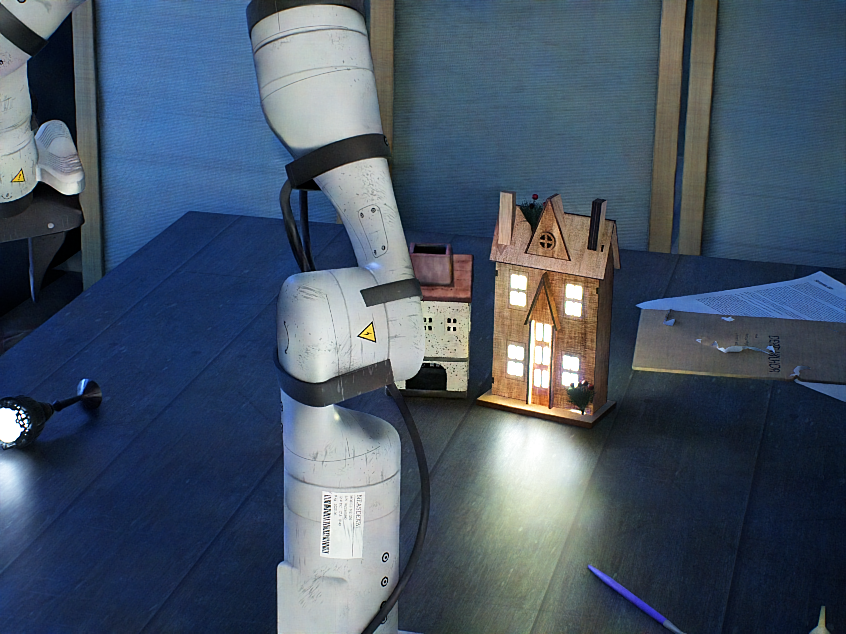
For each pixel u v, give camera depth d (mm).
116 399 2152
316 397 1460
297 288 1464
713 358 2301
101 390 2176
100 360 2265
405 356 1479
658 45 2796
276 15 1506
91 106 2945
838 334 2387
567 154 2852
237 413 2120
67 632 1651
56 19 1642
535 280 2102
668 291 2546
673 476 1984
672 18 2773
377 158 1500
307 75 1491
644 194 2868
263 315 2425
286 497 1531
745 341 2356
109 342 2323
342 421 1495
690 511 1905
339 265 2623
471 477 1971
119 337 2340
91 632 1652
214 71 2883
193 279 2554
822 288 2568
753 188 2834
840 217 2813
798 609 1716
